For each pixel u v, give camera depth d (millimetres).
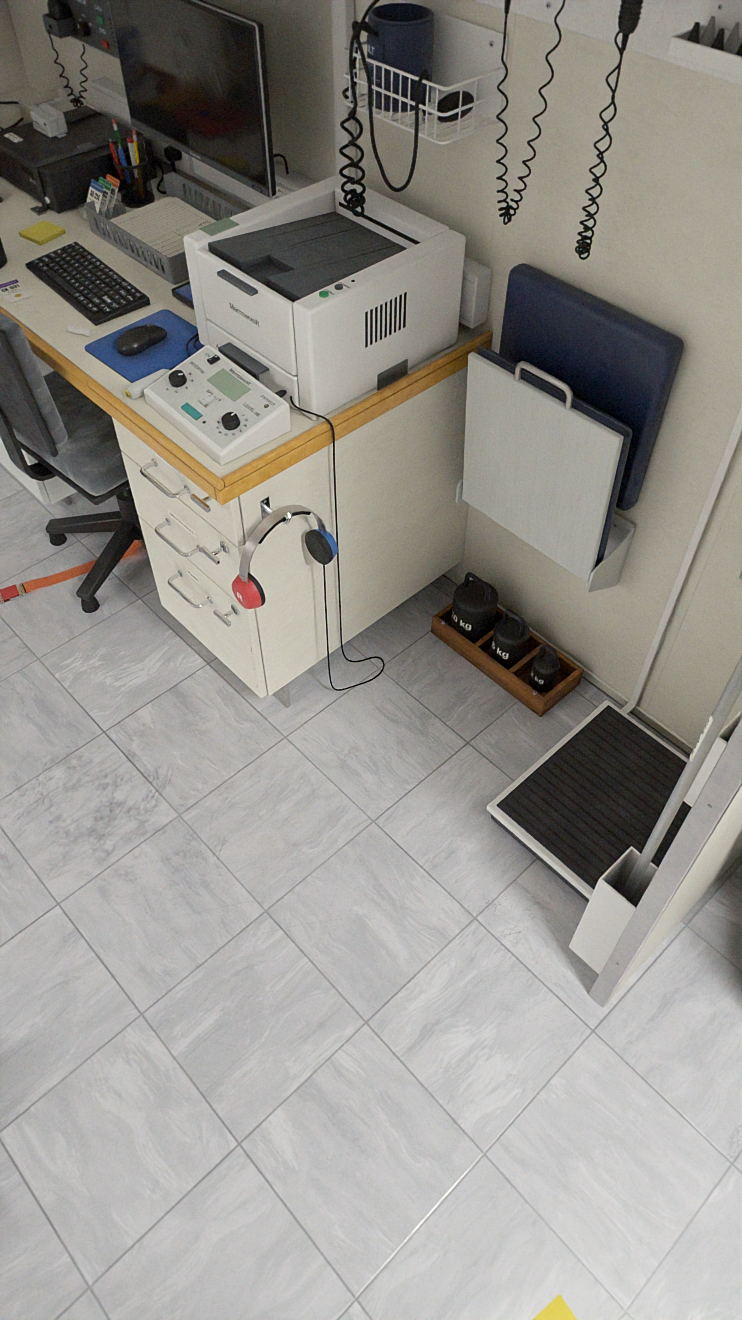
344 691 2205
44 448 1885
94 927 1828
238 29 1665
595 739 2041
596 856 1858
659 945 1806
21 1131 1593
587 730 2056
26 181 2212
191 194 2260
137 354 1806
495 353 1723
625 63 1348
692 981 1760
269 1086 1640
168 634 2320
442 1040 1690
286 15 1797
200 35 1752
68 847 1940
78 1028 1704
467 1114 1611
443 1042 1688
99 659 2268
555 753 2017
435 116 1479
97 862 1918
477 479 1940
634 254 1508
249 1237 1493
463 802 2011
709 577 1766
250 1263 1471
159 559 2077
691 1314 1429
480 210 1699
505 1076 1651
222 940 1811
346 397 1686
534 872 1905
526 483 1823
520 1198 1529
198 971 1772
